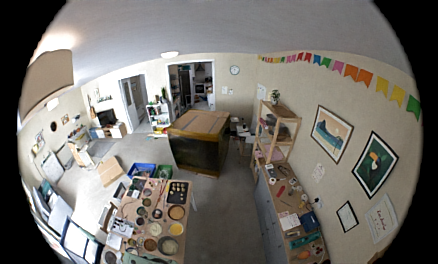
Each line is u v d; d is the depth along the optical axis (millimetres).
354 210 455
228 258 1166
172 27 616
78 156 2073
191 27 681
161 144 3441
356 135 577
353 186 546
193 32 825
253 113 3620
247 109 3676
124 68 2796
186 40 1124
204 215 1782
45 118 1074
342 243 409
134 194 1245
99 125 3497
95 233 979
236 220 1702
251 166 2574
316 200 954
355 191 511
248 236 1452
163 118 3721
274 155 1812
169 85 3229
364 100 463
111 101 3255
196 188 2250
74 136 2428
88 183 1877
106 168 2310
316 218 836
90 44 333
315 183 1059
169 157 2982
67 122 2275
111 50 682
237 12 437
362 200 409
